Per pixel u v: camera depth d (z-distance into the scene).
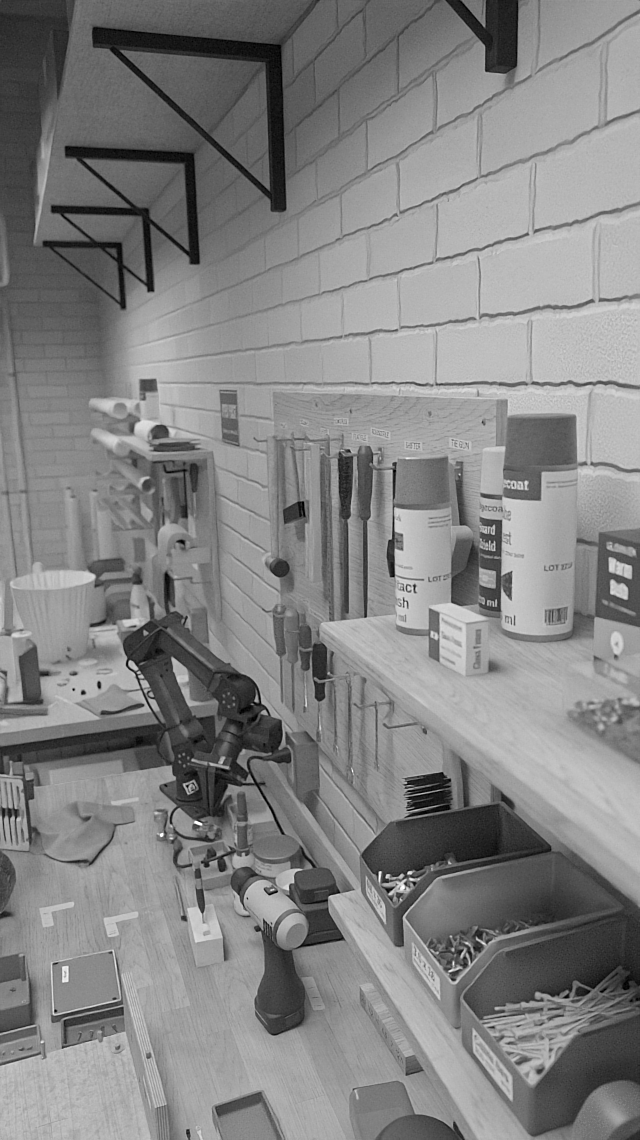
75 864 1.747
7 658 3.062
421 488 0.806
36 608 2.940
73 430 5.189
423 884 0.855
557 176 0.866
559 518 0.782
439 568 0.823
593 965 0.775
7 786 1.774
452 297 1.090
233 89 1.857
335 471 1.449
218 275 2.239
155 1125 1.012
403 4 1.141
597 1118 0.596
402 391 1.255
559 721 0.624
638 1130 0.584
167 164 2.494
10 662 3.017
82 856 1.753
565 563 0.795
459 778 1.084
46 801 2.012
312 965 1.430
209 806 1.846
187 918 1.563
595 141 0.807
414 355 1.207
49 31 4.760
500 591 0.879
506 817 0.970
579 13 0.812
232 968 1.428
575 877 0.850
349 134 1.350
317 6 1.426
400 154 1.190
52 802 2.007
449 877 0.844
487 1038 0.689
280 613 1.748
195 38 1.563
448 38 1.041
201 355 2.525
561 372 0.890
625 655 0.679
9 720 2.500
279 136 1.641
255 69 1.739
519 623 0.809
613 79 0.777
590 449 0.857
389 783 1.351
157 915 1.574
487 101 0.973
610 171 0.792
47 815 1.947
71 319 5.070
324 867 1.671
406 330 1.224
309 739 1.808
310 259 1.571
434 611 0.755
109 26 1.509
